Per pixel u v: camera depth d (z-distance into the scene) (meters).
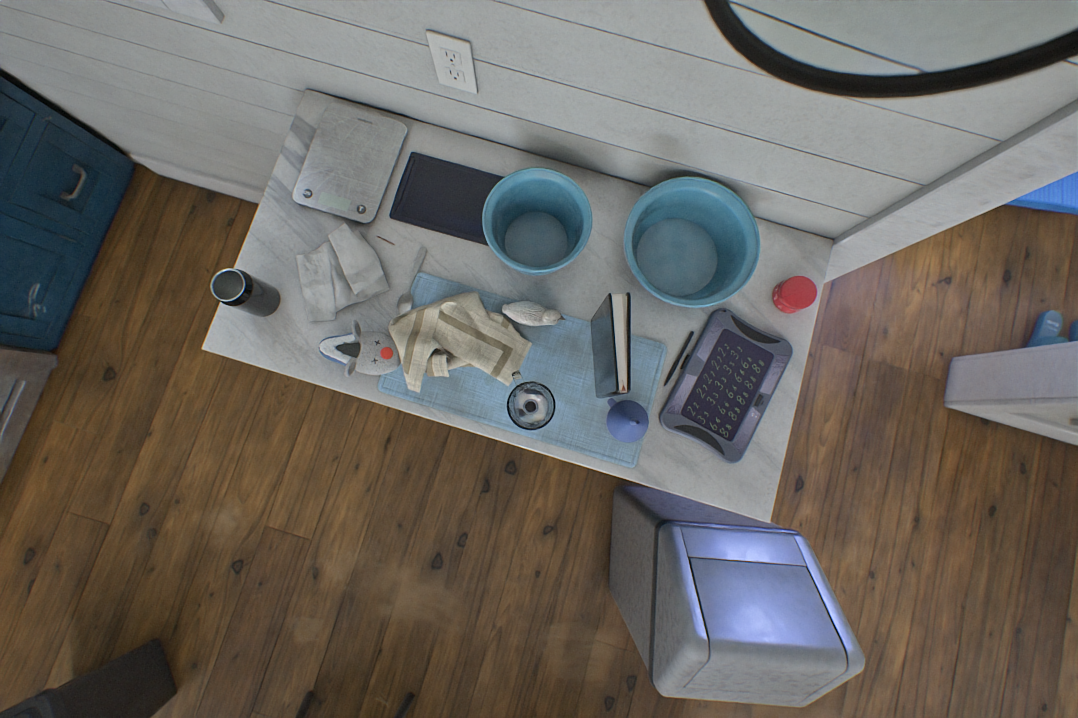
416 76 0.845
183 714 1.664
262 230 0.945
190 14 0.829
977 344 1.864
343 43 0.816
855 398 1.831
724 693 1.044
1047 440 1.816
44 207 1.581
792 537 1.128
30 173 1.514
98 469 1.772
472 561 1.740
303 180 0.941
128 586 1.719
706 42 0.602
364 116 0.960
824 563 1.749
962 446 1.810
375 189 0.940
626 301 0.716
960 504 1.782
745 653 0.915
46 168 1.554
